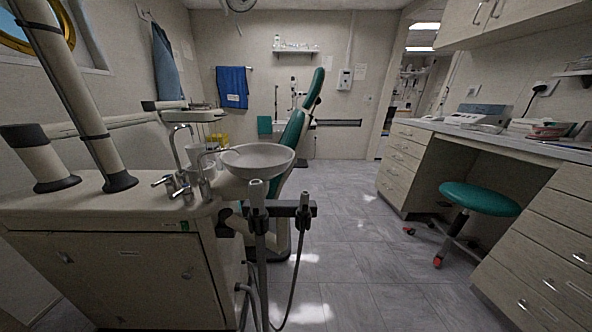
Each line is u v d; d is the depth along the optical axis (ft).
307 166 8.222
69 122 1.786
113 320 2.153
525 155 2.272
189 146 1.821
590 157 1.758
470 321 2.607
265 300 1.331
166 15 5.396
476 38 3.338
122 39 3.935
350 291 3.003
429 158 3.889
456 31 3.570
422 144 3.940
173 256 1.571
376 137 8.567
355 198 5.777
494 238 3.643
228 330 2.376
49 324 2.549
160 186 1.733
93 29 3.323
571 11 2.289
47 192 1.602
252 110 8.260
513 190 3.262
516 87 3.313
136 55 4.310
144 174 1.999
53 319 2.606
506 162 3.367
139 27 4.394
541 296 2.087
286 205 1.053
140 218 1.443
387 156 5.199
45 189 1.590
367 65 7.382
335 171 7.884
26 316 2.487
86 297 1.912
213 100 8.065
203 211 1.391
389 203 5.390
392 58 7.061
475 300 2.878
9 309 2.332
